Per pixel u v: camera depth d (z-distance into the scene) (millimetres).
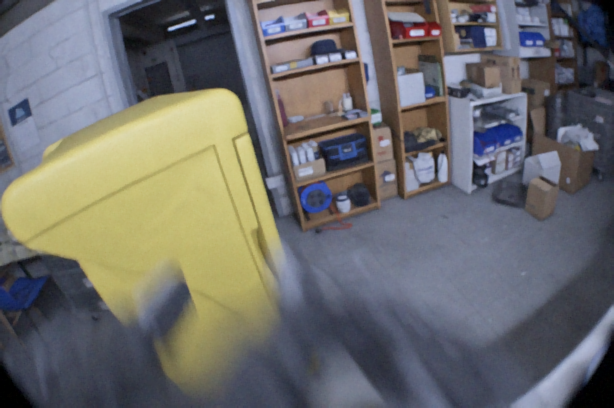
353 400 1115
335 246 2198
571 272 1303
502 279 1498
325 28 1893
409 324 56
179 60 10092
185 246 789
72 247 591
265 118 2364
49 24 1613
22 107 1779
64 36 1702
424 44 2304
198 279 833
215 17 9865
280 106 2228
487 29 2023
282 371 58
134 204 680
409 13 2084
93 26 1754
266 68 1945
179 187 746
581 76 2639
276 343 53
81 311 1663
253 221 890
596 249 1342
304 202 2452
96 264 653
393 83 2173
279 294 84
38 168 512
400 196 2624
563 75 2309
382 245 2092
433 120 2568
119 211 658
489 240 1832
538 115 2293
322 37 2197
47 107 1866
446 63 2298
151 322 91
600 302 1009
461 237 1948
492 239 1831
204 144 747
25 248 1463
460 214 2184
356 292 74
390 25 2139
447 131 2404
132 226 686
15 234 476
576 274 1270
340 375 1257
